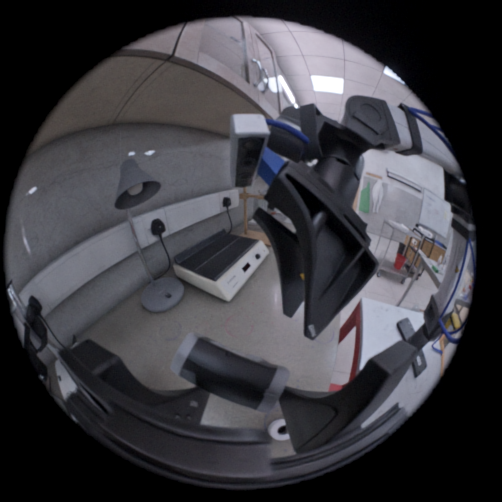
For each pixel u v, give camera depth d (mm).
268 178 123
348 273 92
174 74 102
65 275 177
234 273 451
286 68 824
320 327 92
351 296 85
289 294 144
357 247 81
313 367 221
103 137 190
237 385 71
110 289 347
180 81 133
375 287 1468
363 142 80
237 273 459
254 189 1083
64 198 158
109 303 344
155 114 252
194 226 650
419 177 1417
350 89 775
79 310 235
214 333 320
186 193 557
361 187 2937
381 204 2756
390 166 2045
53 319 130
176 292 416
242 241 611
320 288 91
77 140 117
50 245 141
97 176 233
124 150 274
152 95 151
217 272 431
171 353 262
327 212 77
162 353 258
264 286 465
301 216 78
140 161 339
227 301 414
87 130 128
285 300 143
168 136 383
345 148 102
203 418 138
